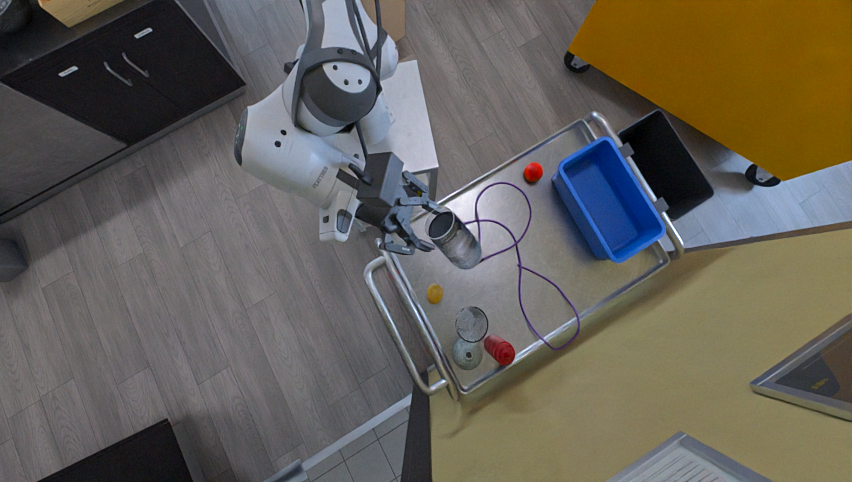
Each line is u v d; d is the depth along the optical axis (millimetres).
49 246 1953
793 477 368
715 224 1977
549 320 1046
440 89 2089
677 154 1092
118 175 2011
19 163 1660
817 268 698
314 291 1921
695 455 452
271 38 2133
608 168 1061
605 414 649
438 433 1009
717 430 476
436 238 604
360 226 1806
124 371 1861
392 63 853
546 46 2129
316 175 481
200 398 1842
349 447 1810
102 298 1914
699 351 665
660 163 1167
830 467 357
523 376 1043
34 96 1445
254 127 434
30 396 1842
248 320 1899
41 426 1822
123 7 1347
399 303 1913
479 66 2110
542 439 689
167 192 1998
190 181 2007
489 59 2117
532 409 824
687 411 540
